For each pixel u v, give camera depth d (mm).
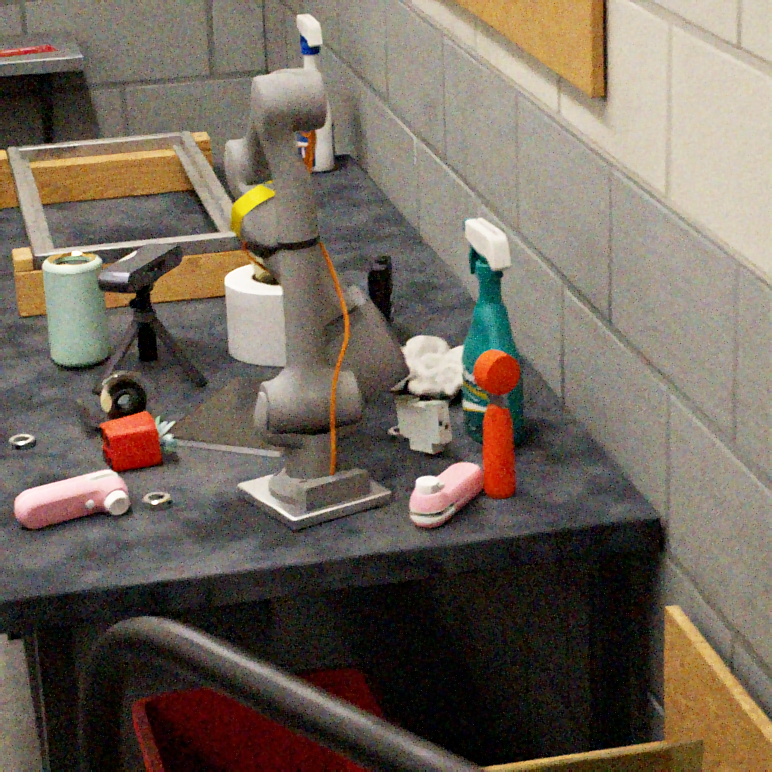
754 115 2126
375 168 3943
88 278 3037
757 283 2167
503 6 2894
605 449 2738
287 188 2482
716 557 2374
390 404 2902
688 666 2392
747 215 2173
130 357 3117
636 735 2740
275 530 2538
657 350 2492
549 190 2856
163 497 2626
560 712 3096
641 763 2481
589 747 2968
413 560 2482
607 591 2582
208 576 2435
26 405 2953
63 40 4791
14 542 2536
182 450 2780
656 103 2403
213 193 3566
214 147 5064
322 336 2545
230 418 2849
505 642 3370
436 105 3429
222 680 1348
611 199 2604
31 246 3344
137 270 2923
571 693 3022
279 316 3030
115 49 4942
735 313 2239
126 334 2987
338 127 4257
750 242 2173
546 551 2514
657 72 2388
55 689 2472
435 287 3360
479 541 2492
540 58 2750
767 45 2069
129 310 3315
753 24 2097
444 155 3415
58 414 2917
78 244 3651
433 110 3453
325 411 2550
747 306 2200
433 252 3558
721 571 2364
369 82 3913
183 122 5029
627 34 2474
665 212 2413
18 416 2916
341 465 2613
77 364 3070
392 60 3707
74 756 2504
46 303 3067
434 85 3428
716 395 2319
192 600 2440
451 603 3728
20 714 3956
